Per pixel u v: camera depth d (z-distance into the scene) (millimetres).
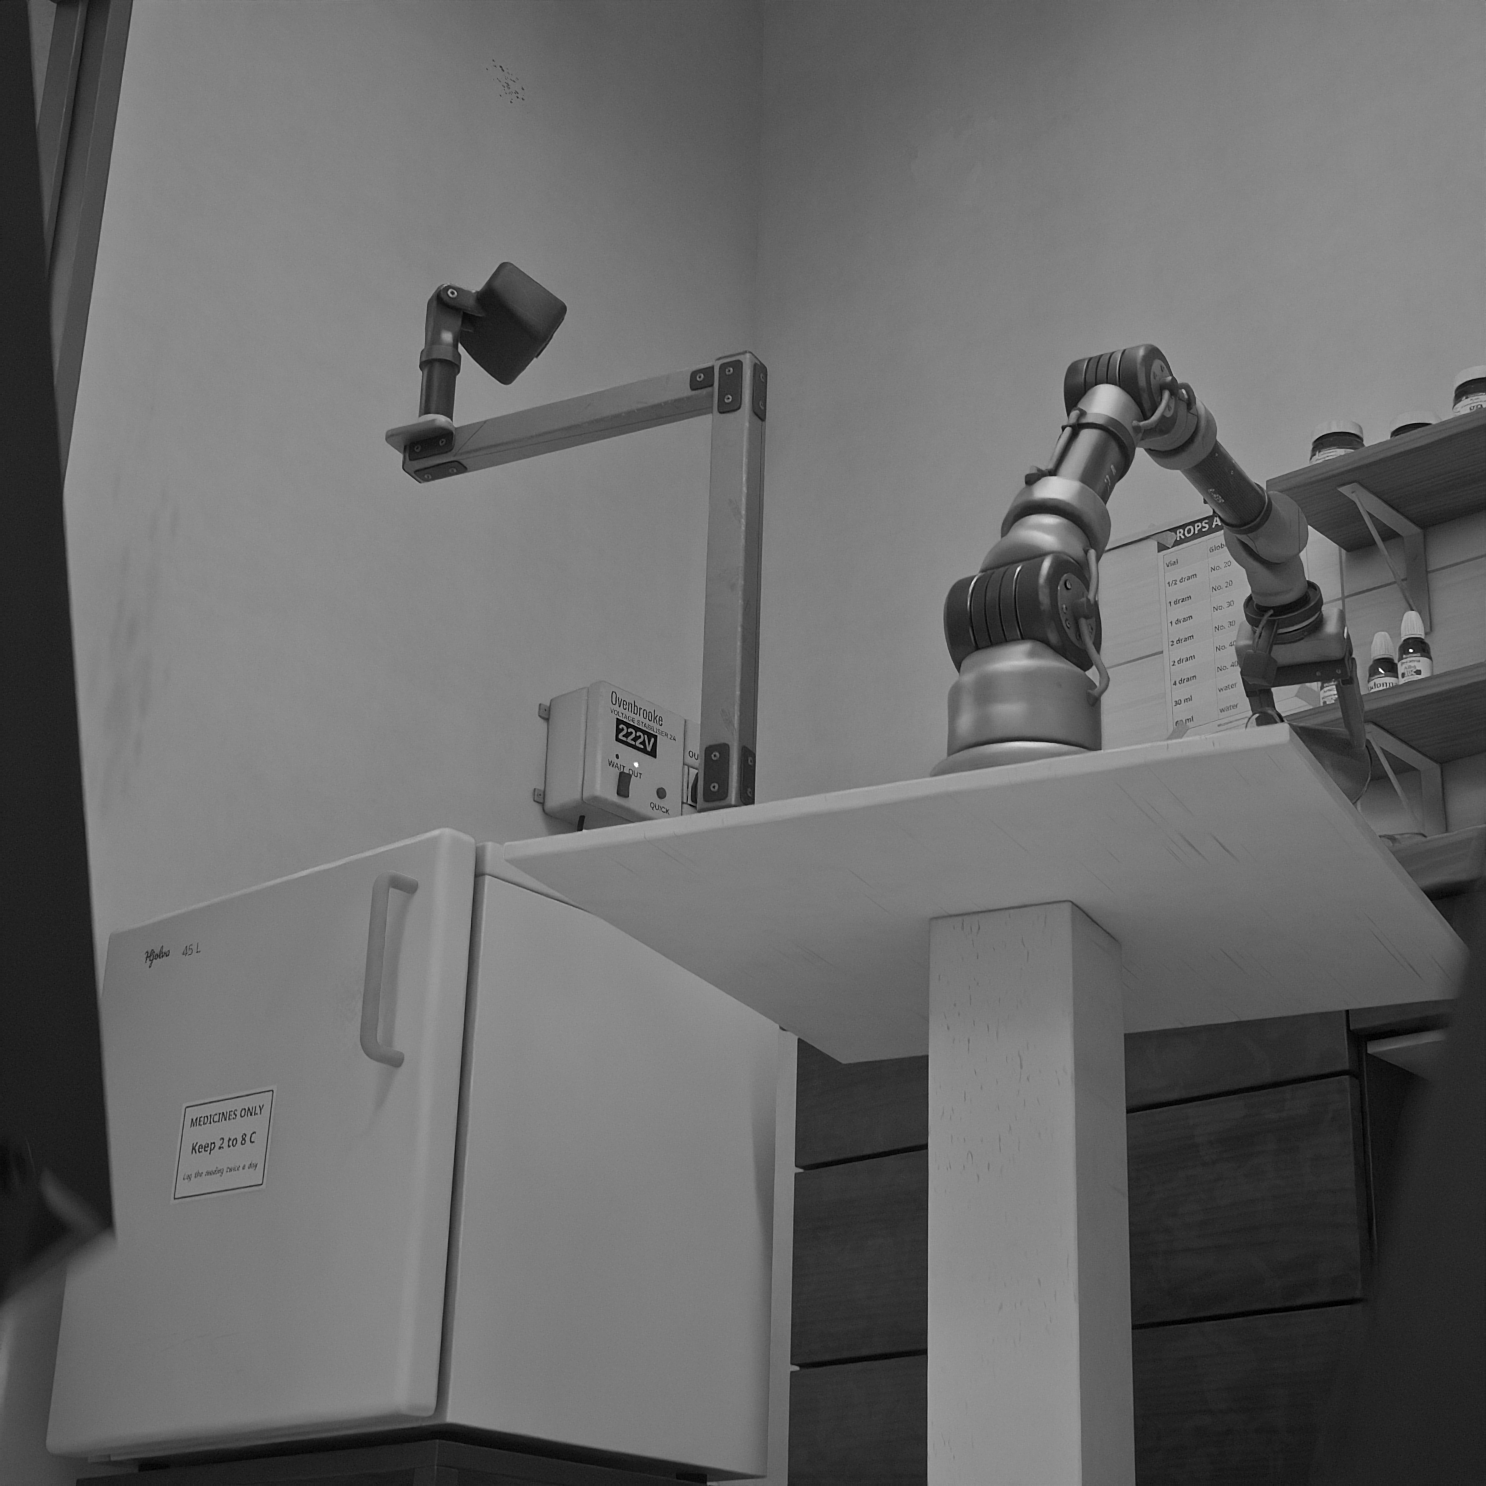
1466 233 2959
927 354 3464
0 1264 220
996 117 3515
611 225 3519
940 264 3500
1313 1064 2090
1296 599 2390
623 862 1711
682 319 3588
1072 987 1733
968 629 1878
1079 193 3372
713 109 3755
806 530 3513
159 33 2986
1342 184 3097
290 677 2909
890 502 3426
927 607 3326
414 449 2174
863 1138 2367
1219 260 3185
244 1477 2235
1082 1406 1636
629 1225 2315
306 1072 2282
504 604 3193
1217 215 3209
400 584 3069
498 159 3377
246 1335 2227
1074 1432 1626
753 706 1954
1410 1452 147
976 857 1686
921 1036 2056
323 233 3108
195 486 2871
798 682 3436
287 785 2870
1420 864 2058
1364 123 3103
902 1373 2260
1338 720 2673
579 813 3149
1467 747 2728
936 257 3509
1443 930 1797
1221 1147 2122
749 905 1782
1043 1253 1676
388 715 3007
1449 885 2043
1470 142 2994
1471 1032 154
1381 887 1718
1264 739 1506
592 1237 2278
